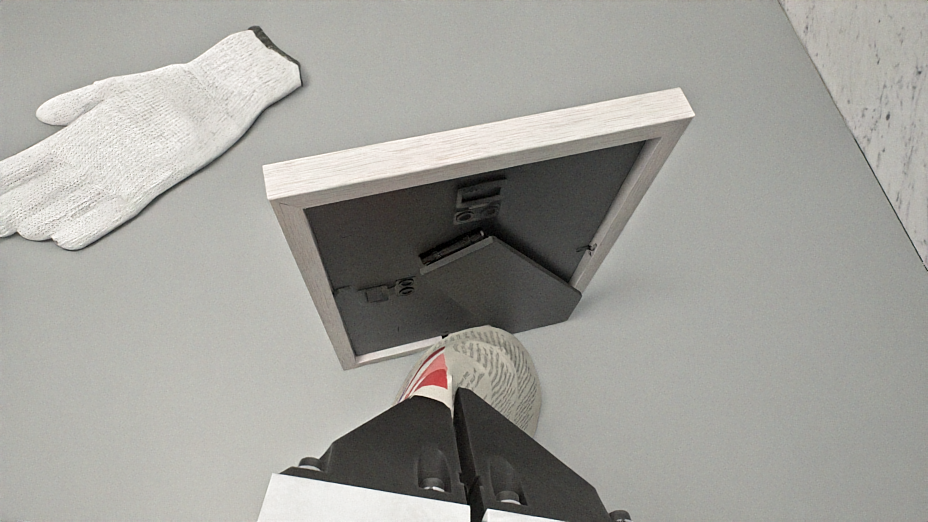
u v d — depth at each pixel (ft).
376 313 0.997
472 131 0.659
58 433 1.117
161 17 1.584
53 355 1.180
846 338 1.274
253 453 1.118
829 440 1.178
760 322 1.281
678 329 1.265
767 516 1.111
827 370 1.241
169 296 1.245
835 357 1.254
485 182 0.708
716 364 1.235
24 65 1.493
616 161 0.754
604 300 1.287
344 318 0.979
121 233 1.303
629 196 0.827
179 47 1.542
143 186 1.310
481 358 0.789
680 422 1.180
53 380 1.159
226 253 1.294
